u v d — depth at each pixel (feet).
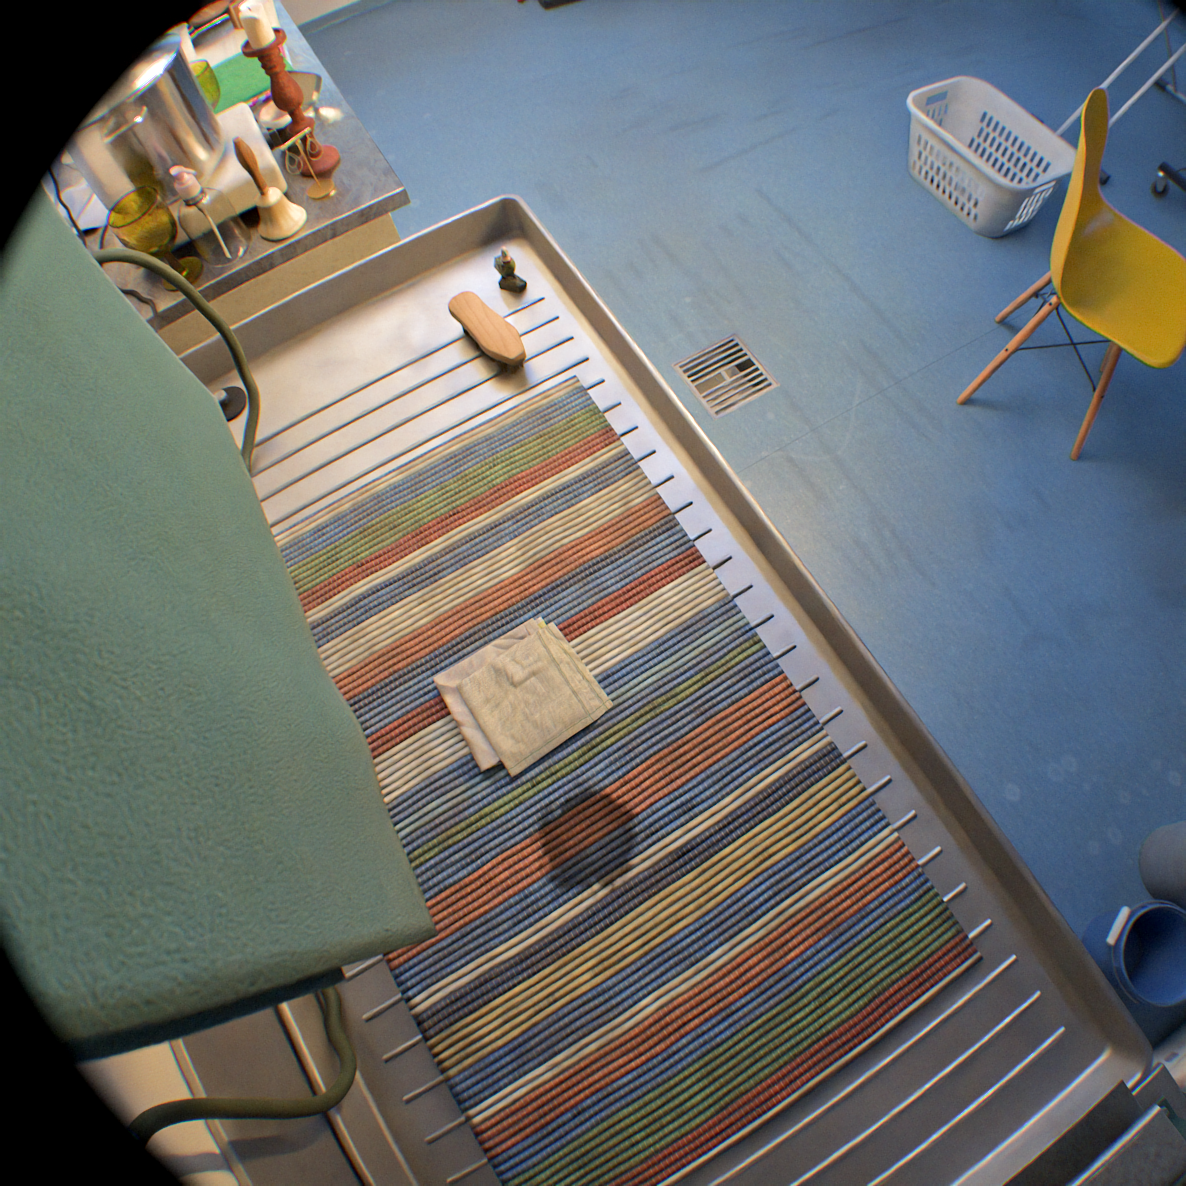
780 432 6.264
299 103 3.063
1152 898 4.788
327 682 1.464
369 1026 2.297
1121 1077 2.072
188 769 0.795
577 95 8.161
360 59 8.650
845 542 5.858
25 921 0.436
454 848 2.502
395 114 8.089
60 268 1.078
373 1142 2.062
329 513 3.013
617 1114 2.181
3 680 0.548
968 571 5.763
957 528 5.911
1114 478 6.115
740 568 2.954
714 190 7.458
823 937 2.397
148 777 0.711
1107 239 5.321
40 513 0.736
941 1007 2.332
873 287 6.927
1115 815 5.021
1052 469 6.140
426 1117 2.189
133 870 0.612
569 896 2.446
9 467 0.704
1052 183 6.979
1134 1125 1.795
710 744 2.648
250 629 1.216
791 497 6.017
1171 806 5.037
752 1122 2.174
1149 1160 1.710
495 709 2.653
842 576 5.742
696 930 2.406
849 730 2.700
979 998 2.340
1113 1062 2.183
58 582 0.706
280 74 2.904
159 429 1.245
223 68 3.822
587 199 7.403
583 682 2.717
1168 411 6.412
